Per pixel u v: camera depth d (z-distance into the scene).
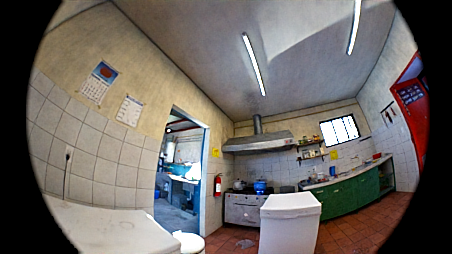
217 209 1.510
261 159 2.345
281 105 2.304
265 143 1.815
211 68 1.485
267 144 1.789
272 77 1.589
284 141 1.642
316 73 1.359
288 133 1.857
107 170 0.422
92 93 0.394
